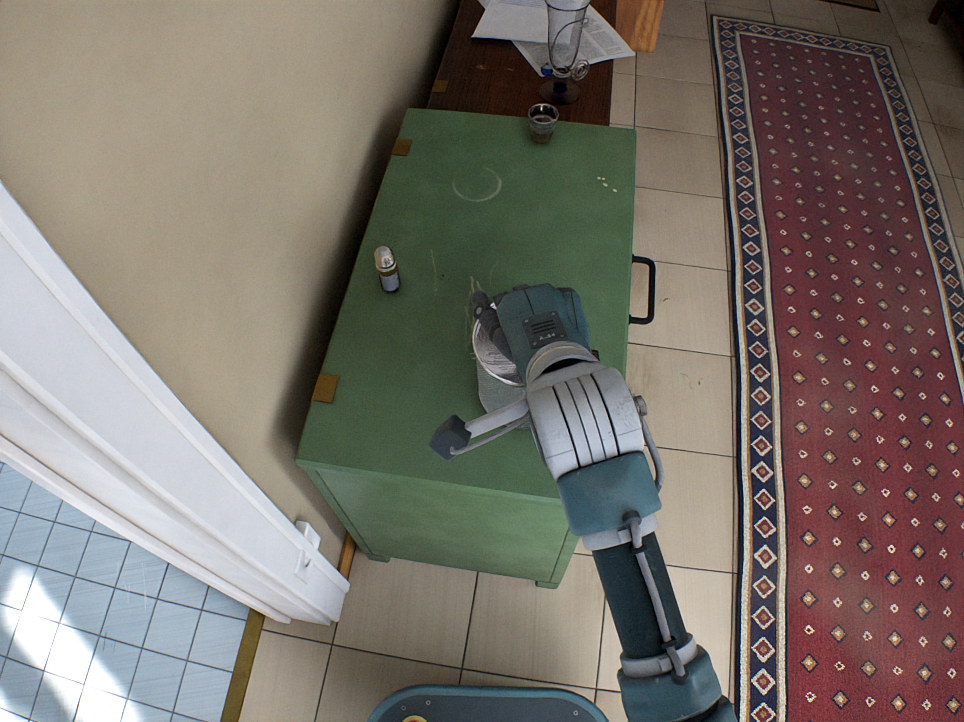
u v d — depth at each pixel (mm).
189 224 612
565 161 1086
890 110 1970
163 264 578
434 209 1039
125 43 468
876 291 1614
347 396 880
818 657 1190
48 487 574
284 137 793
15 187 386
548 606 1270
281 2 717
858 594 1246
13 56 360
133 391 524
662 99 1996
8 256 368
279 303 854
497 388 767
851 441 1413
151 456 561
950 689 1137
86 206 461
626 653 455
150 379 539
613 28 1442
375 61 1099
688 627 1240
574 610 1265
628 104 1984
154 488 578
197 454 645
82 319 444
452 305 948
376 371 898
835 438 1418
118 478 539
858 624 1216
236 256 718
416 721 950
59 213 433
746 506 1344
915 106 1998
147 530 721
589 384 473
